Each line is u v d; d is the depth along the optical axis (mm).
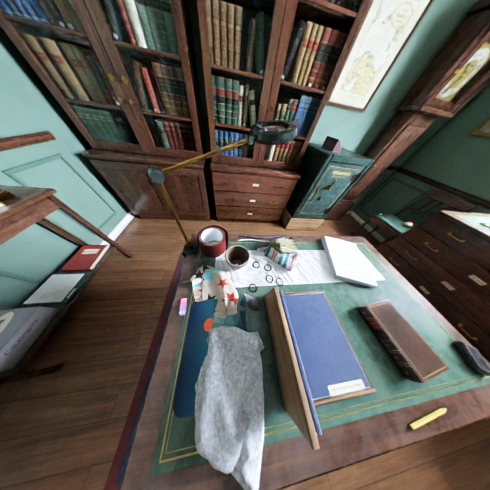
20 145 777
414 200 1681
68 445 606
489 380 406
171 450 256
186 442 264
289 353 284
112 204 1404
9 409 648
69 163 1018
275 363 366
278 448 274
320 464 268
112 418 669
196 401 285
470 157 1293
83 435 627
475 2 871
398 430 313
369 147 1554
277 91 928
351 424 309
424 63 1070
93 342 851
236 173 1285
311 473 260
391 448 294
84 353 812
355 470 660
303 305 481
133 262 1269
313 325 439
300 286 542
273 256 601
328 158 1148
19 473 550
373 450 288
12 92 752
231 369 312
